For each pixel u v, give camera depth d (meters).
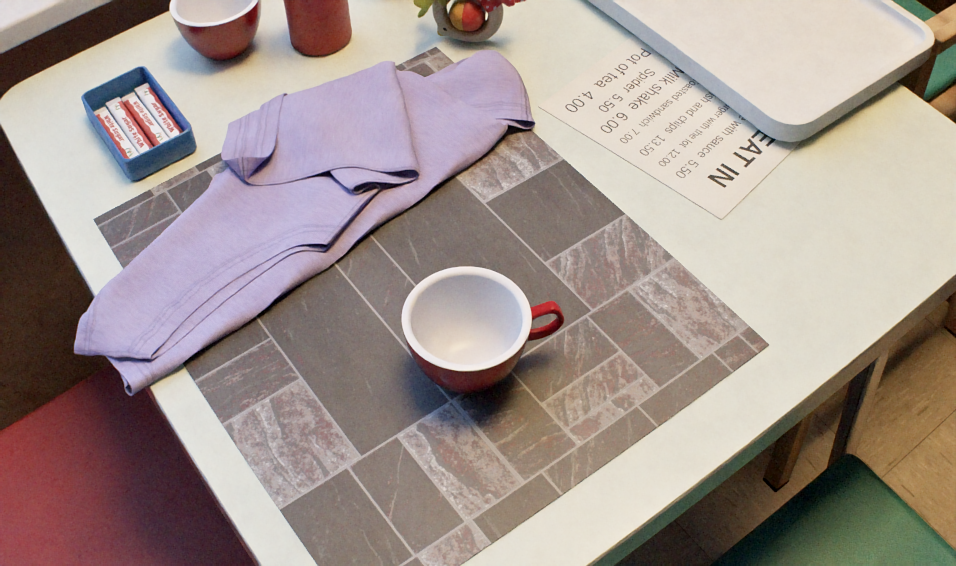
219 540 1.002
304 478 0.745
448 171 0.922
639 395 0.784
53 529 1.008
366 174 0.905
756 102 0.942
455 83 0.989
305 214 0.890
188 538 1.003
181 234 0.885
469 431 0.768
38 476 1.047
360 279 0.861
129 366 0.806
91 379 1.127
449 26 1.042
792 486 1.548
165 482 1.043
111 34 1.234
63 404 1.105
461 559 0.703
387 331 0.827
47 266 1.391
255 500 0.736
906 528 0.987
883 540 0.981
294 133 0.942
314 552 0.708
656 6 1.058
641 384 0.790
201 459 0.757
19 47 1.162
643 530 0.723
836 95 0.948
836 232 0.883
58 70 1.052
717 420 0.769
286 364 0.809
